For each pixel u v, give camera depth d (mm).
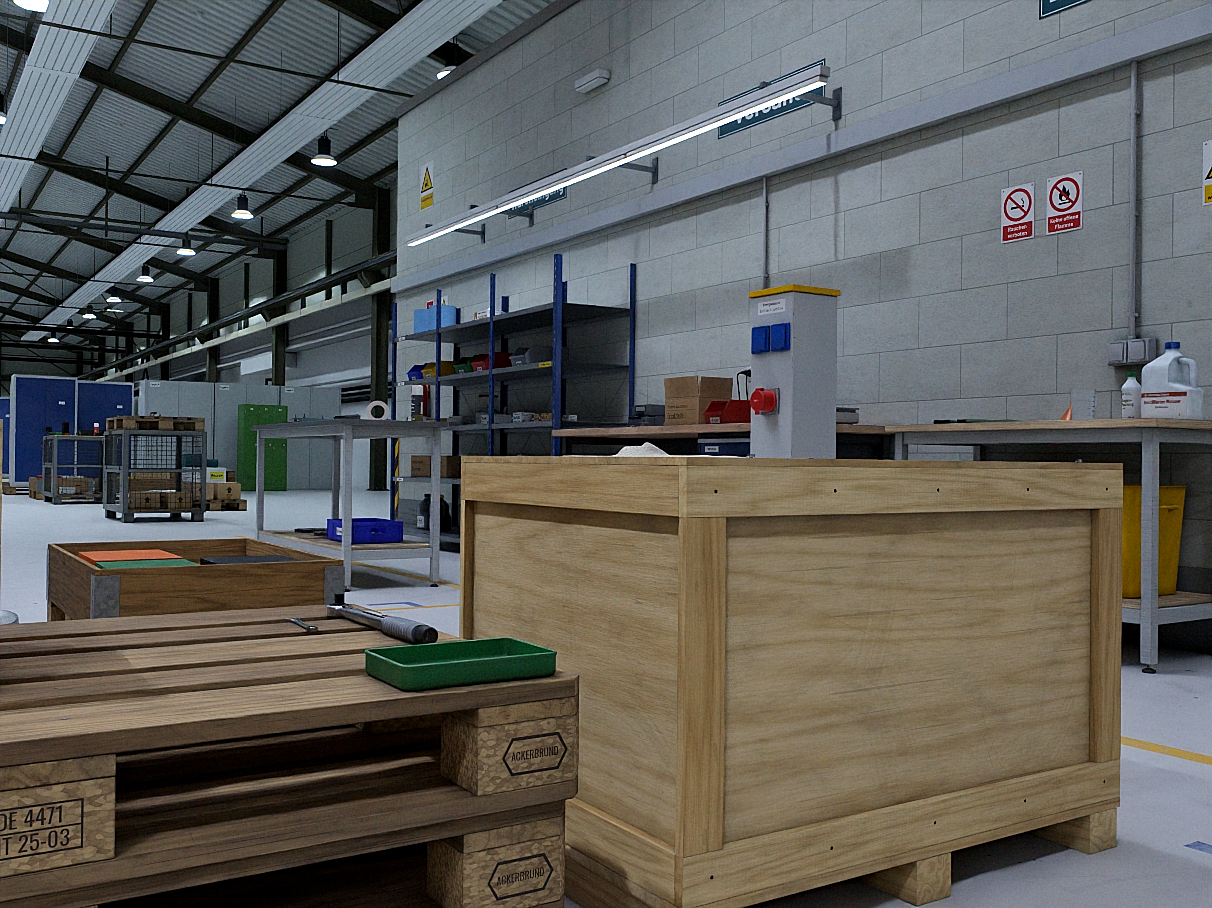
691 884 1509
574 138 8047
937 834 1775
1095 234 4571
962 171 5141
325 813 1203
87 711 1137
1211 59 4180
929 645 1791
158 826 1154
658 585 1587
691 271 6859
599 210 7753
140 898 1390
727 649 1566
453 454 9609
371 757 1551
